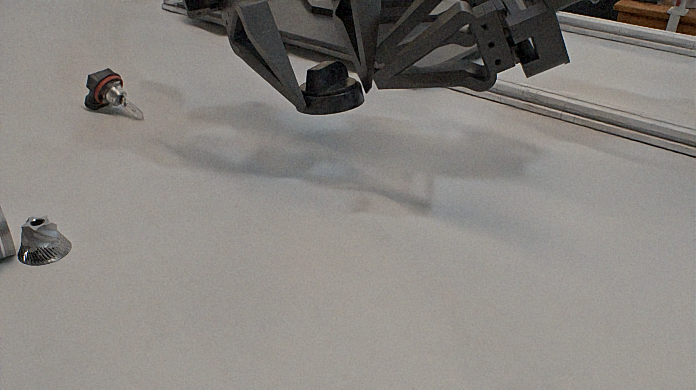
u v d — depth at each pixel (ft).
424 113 1.885
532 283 1.184
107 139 1.665
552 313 1.111
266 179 1.502
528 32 1.095
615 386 0.967
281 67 1.332
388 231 1.323
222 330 1.048
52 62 2.180
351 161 1.597
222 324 1.061
